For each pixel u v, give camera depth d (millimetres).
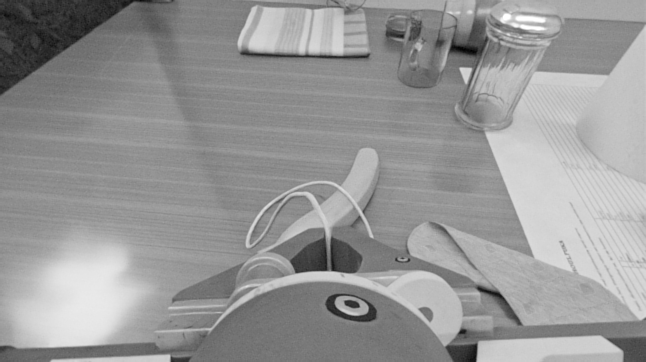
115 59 528
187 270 279
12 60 1462
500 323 254
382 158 380
